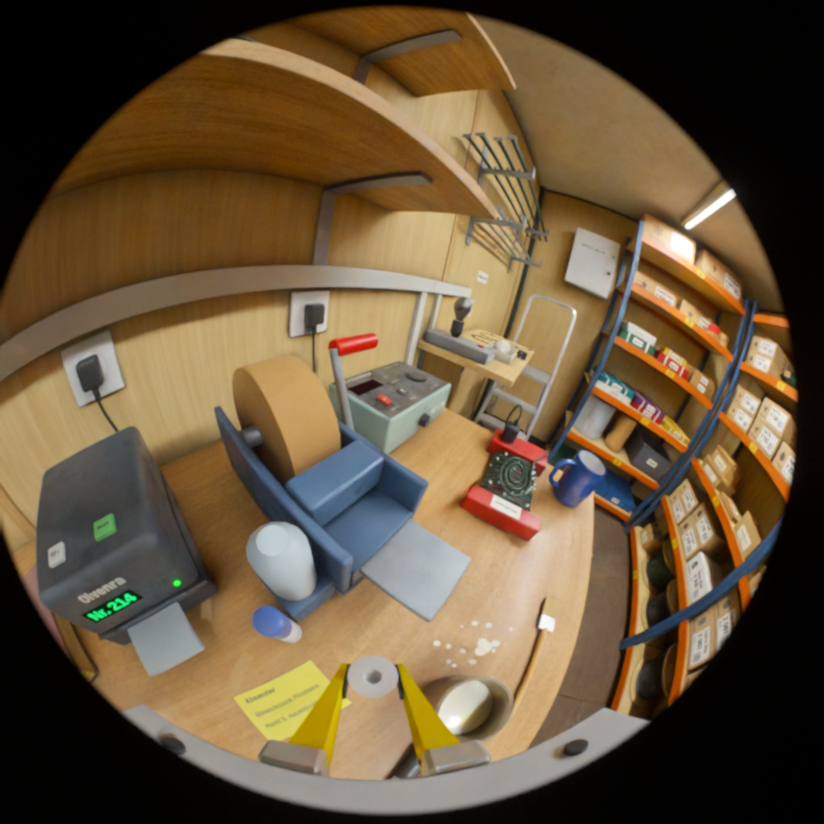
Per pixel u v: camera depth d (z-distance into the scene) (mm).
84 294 102
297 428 209
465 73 121
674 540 626
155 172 92
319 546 161
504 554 282
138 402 226
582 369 1596
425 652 168
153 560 99
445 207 332
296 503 184
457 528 316
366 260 458
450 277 765
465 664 154
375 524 228
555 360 1729
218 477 307
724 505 333
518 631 184
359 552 199
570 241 1259
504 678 133
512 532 308
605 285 1144
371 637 179
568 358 1649
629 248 916
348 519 228
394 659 159
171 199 136
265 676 115
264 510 261
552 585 235
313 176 236
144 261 156
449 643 177
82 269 84
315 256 359
